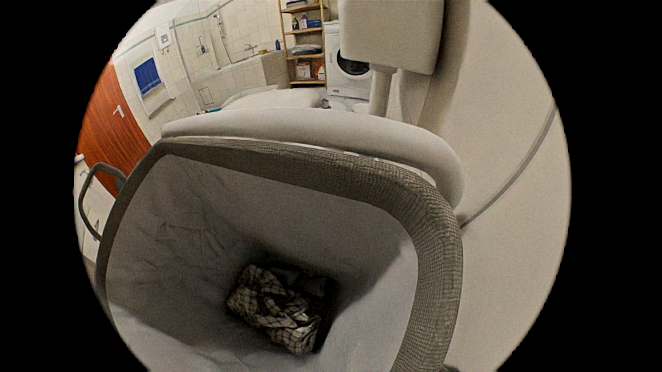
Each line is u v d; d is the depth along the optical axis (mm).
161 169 131
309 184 76
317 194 82
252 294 255
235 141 74
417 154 54
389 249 88
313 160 62
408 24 74
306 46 1299
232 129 77
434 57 96
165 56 780
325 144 68
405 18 69
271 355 167
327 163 61
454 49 67
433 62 101
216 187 136
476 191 65
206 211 228
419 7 50
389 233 82
